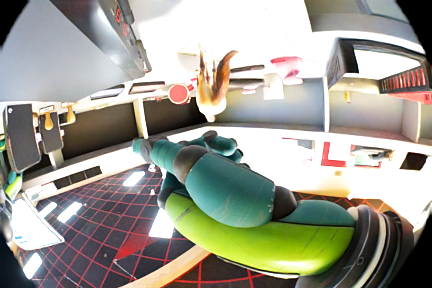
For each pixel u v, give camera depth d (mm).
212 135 103
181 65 276
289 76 271
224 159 59
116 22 54
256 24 125
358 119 383
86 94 137
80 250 1242
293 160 3216
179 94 474
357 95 357
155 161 73
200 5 87
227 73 166
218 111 232
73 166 356
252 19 114
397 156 899
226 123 976
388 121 228
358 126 389
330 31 94
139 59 146
